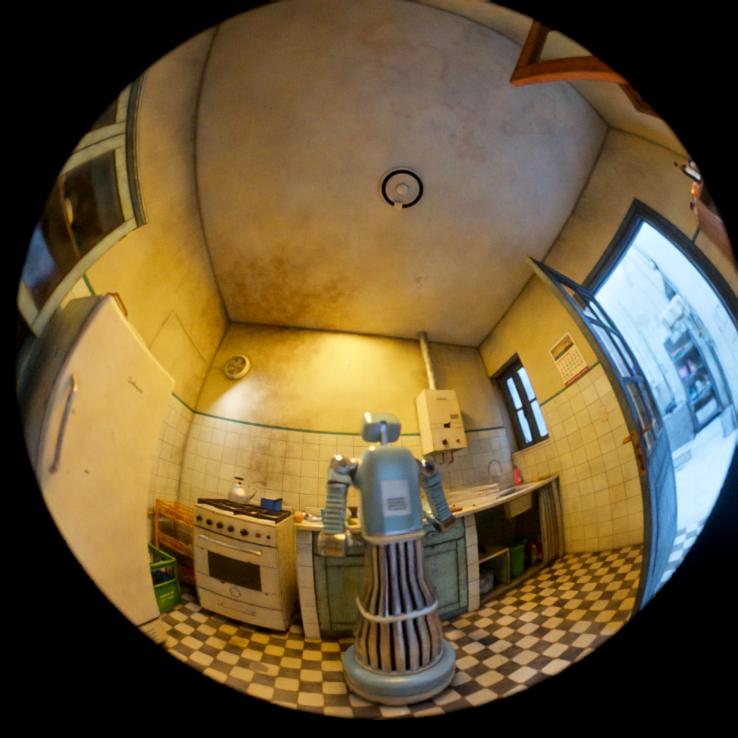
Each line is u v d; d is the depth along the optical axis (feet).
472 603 1.945
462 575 2.492
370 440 2.950
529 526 4.111
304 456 5.180
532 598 1.395
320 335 7.931
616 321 7.740
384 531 1.810
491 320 8.077
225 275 5.609
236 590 1.415
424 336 8.333
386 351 8.158
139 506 0.885
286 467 4.854
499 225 4.818
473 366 8.722
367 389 6.980
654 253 2.513
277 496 4.290
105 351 0.863
